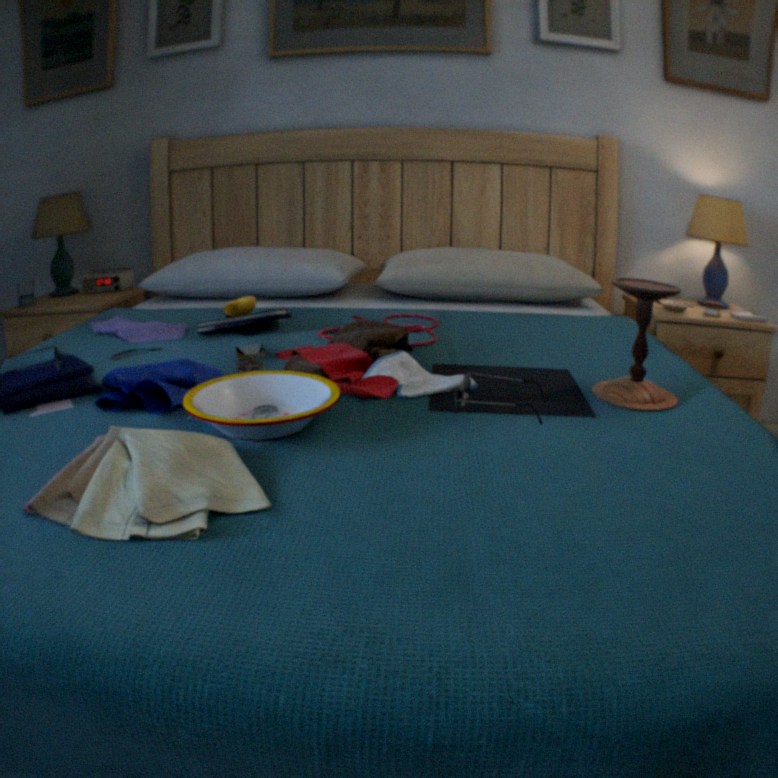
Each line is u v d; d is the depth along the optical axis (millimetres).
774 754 368
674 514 632
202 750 401
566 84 1948
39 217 2018
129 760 428
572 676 402
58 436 830
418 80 1995
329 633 460
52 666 400
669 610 474
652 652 418
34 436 827
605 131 1996
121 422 885
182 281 1796
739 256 2097
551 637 451
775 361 2225
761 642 407
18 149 2153
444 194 2094
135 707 393
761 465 732
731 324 1782
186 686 397
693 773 379
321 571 549
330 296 1876
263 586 523
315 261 1791
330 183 2110
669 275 2160
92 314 1951
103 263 2317
